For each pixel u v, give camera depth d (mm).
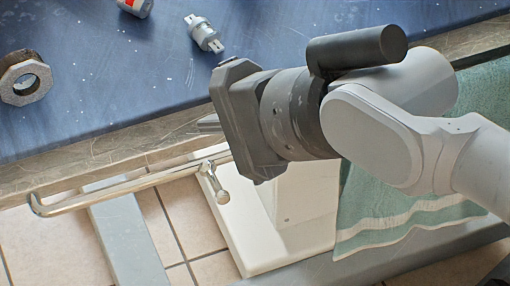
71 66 1534
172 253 2274
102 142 1504
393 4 1598
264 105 1192
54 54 1546
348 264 2132
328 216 2172
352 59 1117
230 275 2247
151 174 1491
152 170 2384
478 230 2175
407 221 1754
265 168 1268
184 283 2237
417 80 1116
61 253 2272
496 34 1637
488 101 1630
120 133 1504
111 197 1479
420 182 1068
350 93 1084
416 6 1596
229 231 2158
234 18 1582
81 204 1470
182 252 2277
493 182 1036
